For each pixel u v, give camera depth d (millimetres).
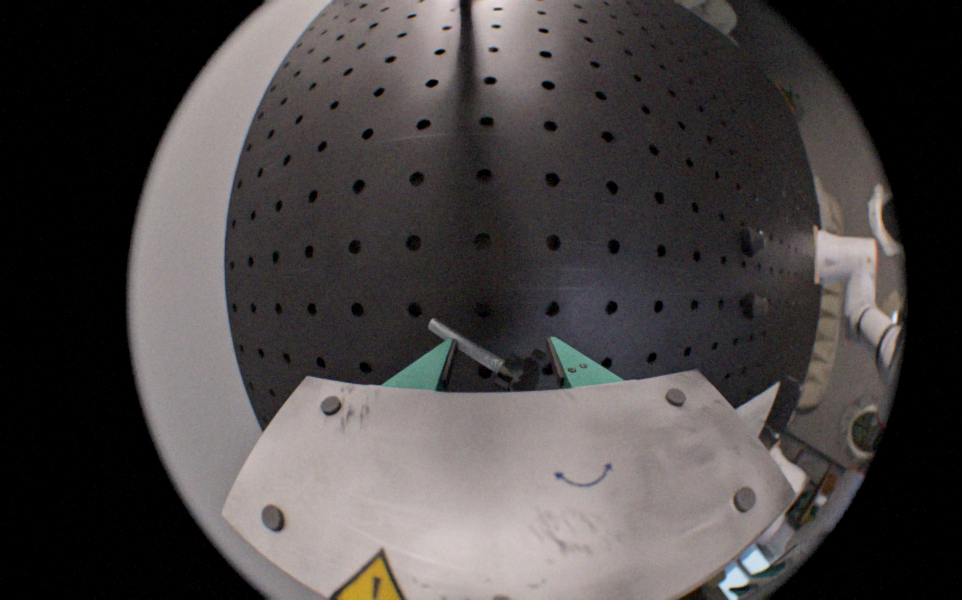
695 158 172
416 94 137
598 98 163
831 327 580
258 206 127
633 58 148
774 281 212
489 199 158
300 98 112
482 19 124
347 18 88
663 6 124
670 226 177
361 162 141
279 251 139
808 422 682
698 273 188
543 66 144
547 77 146
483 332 171
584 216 168
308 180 135
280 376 153
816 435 531
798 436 743
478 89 142
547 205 163
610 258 174
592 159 162
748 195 187
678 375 59
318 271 148
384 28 109
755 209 191
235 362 137
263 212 129
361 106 131
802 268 230
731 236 189
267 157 119
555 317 176
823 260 215
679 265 183
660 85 156
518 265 167
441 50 132
